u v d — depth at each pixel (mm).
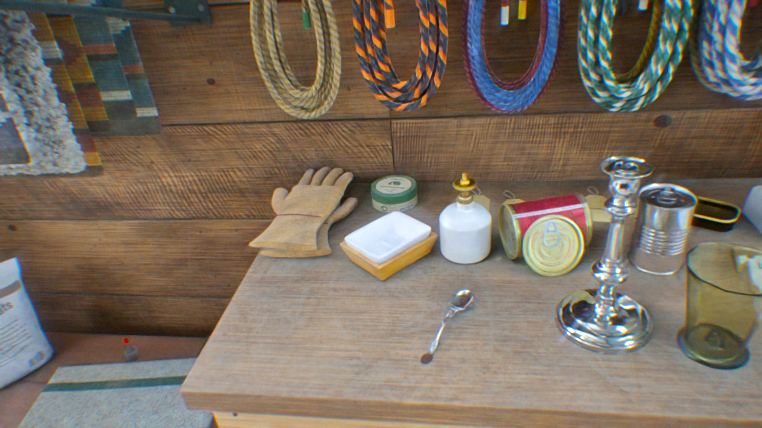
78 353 1319
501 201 1023
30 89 778
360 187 1120
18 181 1263
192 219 1256
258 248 1269
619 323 692
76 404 1167
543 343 707
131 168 1202
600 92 799
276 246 911
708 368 650
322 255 911
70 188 1253
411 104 866
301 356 724
